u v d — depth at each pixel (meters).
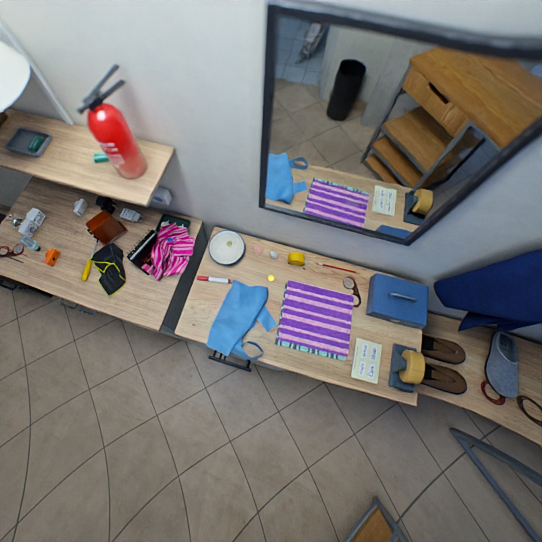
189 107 0.781
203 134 0.860
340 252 1.293
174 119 0.840
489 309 0.998
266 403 1.814
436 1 0.434
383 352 1.173
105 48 0.688
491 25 0.442
